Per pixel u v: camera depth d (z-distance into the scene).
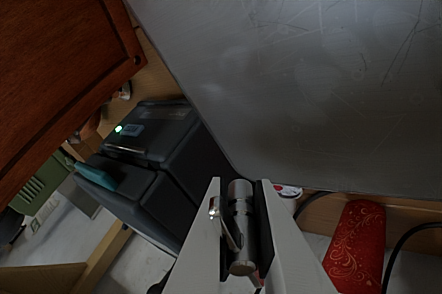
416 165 0.072
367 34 0.052
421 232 0.227
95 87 0.195
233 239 0.063
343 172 0.094
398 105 0.061
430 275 0.237
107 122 0.430
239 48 0.075
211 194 0.079
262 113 0.093
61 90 0.168
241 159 0.126
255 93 0.087
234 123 0.106
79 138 0.347
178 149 0.189
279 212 0.073
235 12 0.066
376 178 0.087
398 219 0.232
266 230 0.068
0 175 0.139
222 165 0.237
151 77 0.260
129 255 0.502
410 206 0.208
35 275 0.369
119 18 0.196
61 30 0.154
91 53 0.183
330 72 0.066
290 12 0.058
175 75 0.101
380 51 0.053
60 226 0.723
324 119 0.080
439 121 0.056
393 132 0.068
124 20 0.202
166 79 0.250
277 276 0.057
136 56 0.233
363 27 0.051
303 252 0.059
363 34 0.053
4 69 0.126
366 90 0.064
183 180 0.194
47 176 0.661
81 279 0.437
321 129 0.084
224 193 0.081
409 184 0.080
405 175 0.078
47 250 0.654
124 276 0.462
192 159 0.201
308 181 0.111
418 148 0.067
